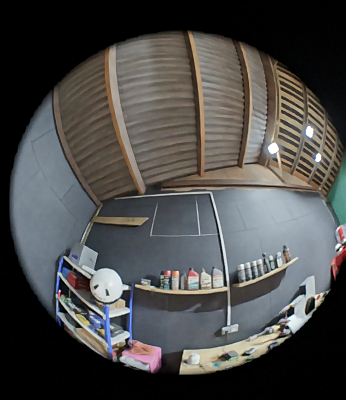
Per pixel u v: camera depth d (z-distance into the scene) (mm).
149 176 1933
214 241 1144
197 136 1605
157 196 1819
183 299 708
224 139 1786
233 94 1025
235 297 626
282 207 1302
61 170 776
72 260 584
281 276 578
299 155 1451
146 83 682
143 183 1931
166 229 1334
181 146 1727
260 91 807
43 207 444
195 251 1088
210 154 1980
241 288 683
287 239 886
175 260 1033
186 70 603
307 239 692
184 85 859
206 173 2217
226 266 895
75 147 907
